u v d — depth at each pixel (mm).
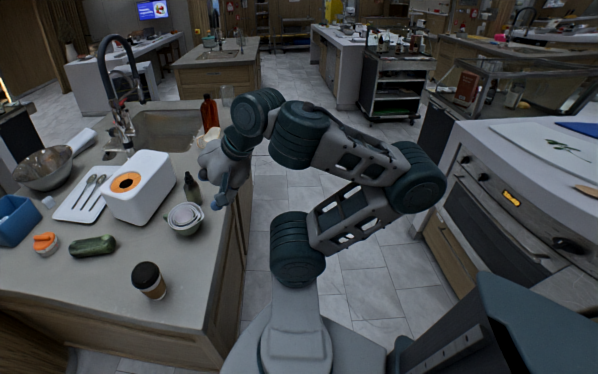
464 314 208
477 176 891
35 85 5320
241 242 1156
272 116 326
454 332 215
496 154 786
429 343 256
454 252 969
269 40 6344
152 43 4092
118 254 588
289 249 400
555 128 888
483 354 176
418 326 938
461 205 1118
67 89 4881
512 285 195
